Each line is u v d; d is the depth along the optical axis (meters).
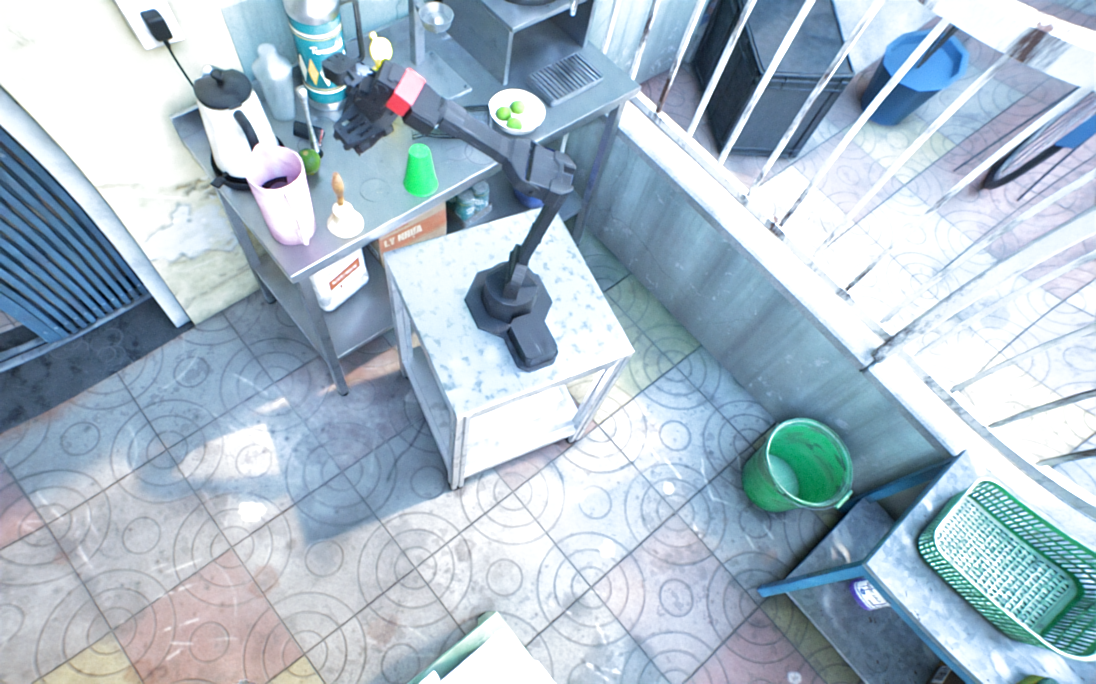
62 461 1.878
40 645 1.696
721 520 2.067
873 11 1.304
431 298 1.479
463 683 1.122
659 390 2.219
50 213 1.673
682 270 2.159
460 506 1.977
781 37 2.380
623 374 2.225
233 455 1.950
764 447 1.928
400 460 2.009
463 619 1.854
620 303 2.335
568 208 2.191
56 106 1.315
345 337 1.904
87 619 1.728
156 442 1.935
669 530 2.032
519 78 1.678
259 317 2.135
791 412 2.141
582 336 1.491
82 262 1.838
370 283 1.984
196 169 1.614
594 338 1.493
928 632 1.415
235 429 1.982
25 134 1.353
